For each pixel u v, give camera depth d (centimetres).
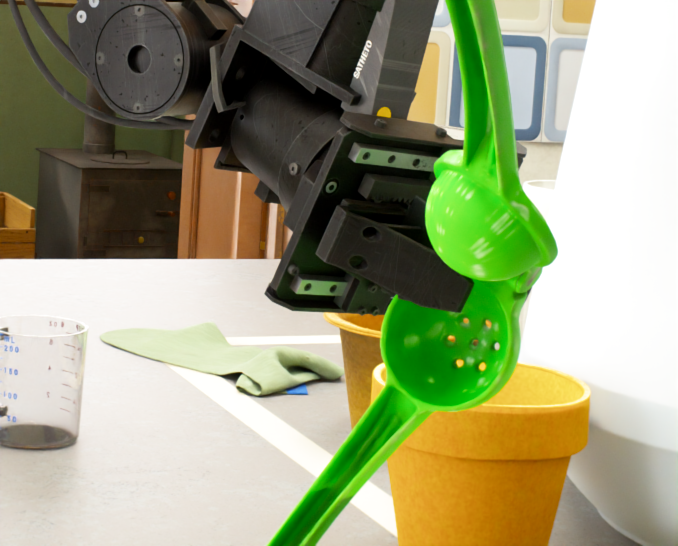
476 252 64.8
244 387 130.3
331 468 71.9
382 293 74.8
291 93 79.2
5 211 543.2
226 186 251.1
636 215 94.1
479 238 64.5
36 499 101.3
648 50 95.3
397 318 72.7
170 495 103.9
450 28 229.5
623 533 100.9
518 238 64.5
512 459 87.4
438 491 89.2
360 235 70.2
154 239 531.7
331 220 70.5
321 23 76.5
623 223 94.9
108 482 105.7
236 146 80.9
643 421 91.8
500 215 64.3
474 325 73.5
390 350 72.5
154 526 97.7
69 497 102.2
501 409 87.2
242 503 103.1
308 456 114.3
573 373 96.9
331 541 97.0
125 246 527.6
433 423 88.1
